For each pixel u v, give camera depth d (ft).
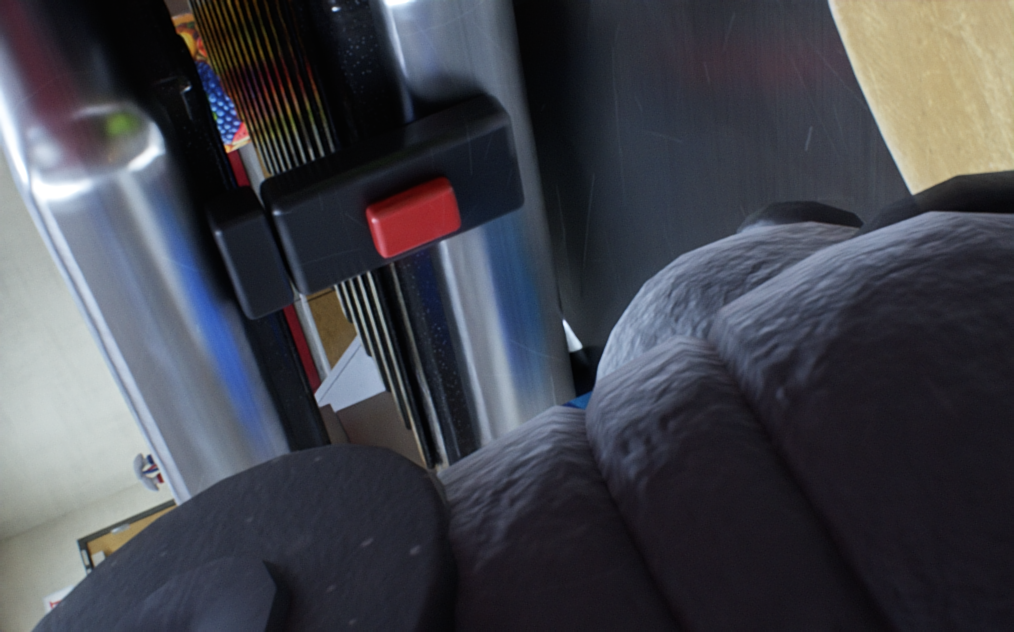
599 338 1.429
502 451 0.175
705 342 0.180
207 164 1.096
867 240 0.175
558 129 1.274
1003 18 0.440
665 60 0.977
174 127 1.064
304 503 0.181
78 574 30.358
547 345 1.340
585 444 0.167
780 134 0.856
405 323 1.334
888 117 0.543
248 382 1.174
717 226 1.011
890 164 0.748
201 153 1.087
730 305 0.182
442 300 1.290
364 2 1.063
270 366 1.254
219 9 1.652
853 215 0.296
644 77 1.027
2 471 30.130
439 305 1.292
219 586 0.173
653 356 0.178
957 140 0.499
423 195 1.087
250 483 0.193
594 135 1.186
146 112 1.006
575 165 1.269
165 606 0.176
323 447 0.191
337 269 1.120
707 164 0.982
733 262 0.268
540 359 1.344
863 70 0.547
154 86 1.044
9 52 1.044
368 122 1.135
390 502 0.172
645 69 1.019
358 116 1.132
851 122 0.769
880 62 0.530
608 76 1.097
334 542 0.171
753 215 0.313
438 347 1.325
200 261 1.077
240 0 1.448
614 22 1.039
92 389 29.789
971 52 0.465
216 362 1.136
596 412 0.168
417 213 1.090
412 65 1.086
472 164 1.109
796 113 0.826
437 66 1.088
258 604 0.166
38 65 1.022
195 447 1.185
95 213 1.001
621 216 1.205
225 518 0.189
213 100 2.360
